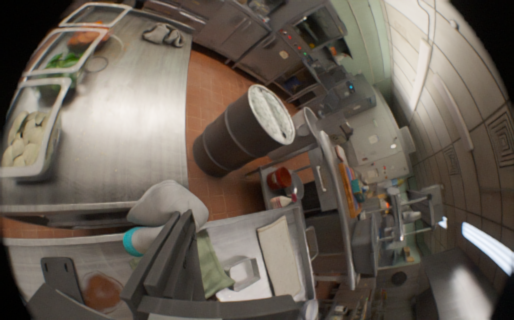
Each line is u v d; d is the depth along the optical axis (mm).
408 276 2091
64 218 242
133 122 249
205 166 1270
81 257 131
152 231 121
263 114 916
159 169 282
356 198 1241
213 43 1474
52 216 200
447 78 742
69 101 124
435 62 800
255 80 2486
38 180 77
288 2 1161
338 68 2785
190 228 98
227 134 988
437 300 796
